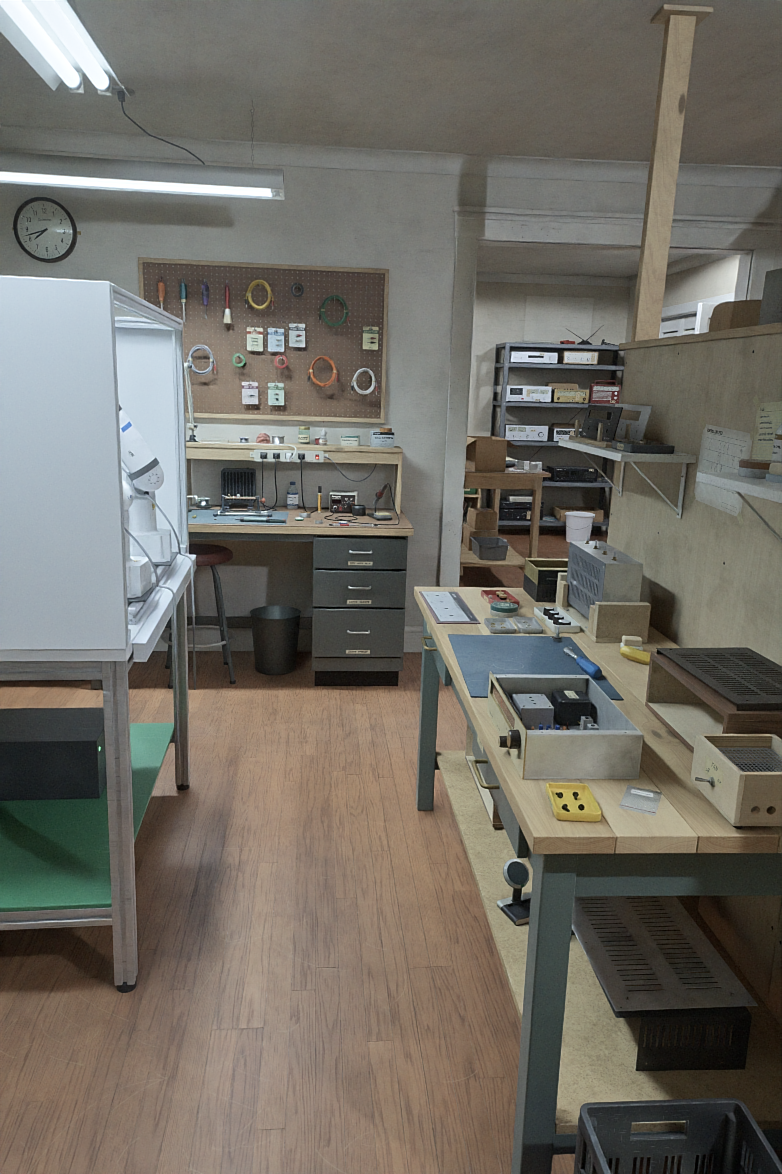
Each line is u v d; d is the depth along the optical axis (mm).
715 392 2092
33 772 2384
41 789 2398
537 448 8514
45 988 2017
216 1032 1895
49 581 1748
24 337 1634
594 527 8736
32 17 1868
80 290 1624
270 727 3535
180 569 2569
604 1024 1679
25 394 1658
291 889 2422
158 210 3992
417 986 2054
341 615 3896
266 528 3758
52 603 1759
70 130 3823
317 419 4246
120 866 1942
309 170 4000
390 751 3341
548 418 8452
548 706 1643
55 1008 1956
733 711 1435
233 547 4391
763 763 1368
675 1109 1332
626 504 2668
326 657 3961
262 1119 1682
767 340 1860
